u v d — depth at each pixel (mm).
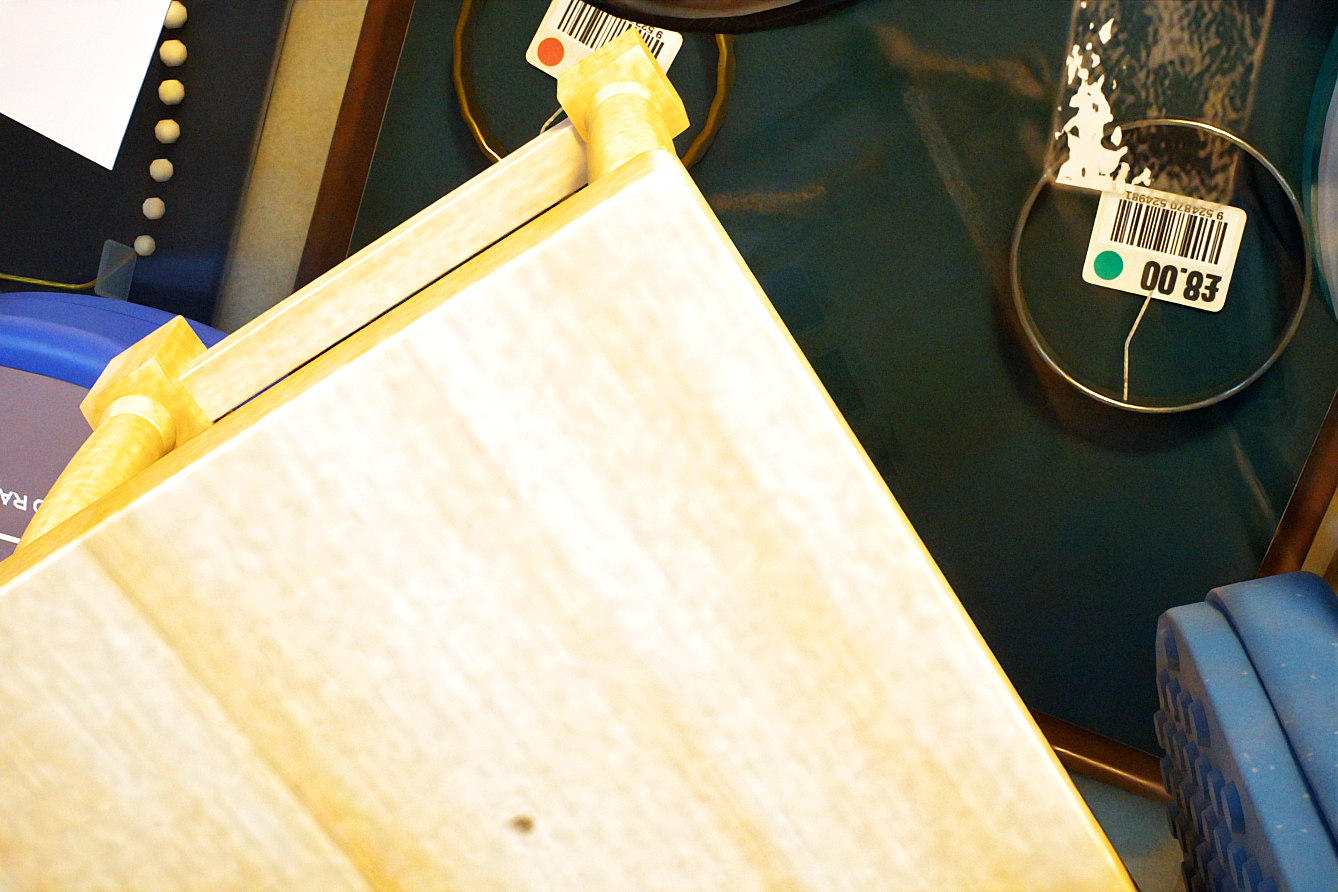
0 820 106
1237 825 103
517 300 96
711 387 99
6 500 255
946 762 107
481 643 103
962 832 109
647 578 102
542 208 171
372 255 171
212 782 105
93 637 102
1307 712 103
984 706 106
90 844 106
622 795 107
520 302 96
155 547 100
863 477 101
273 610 102
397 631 103
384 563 101
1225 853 110
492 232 171
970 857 110
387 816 107
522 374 98
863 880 110
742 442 100
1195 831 126
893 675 105
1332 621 112
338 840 107
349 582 101
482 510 100
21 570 101
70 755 104
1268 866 97
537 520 101
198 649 102
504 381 98
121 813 106
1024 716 108
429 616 102
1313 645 109
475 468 100
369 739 105
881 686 105
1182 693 116
